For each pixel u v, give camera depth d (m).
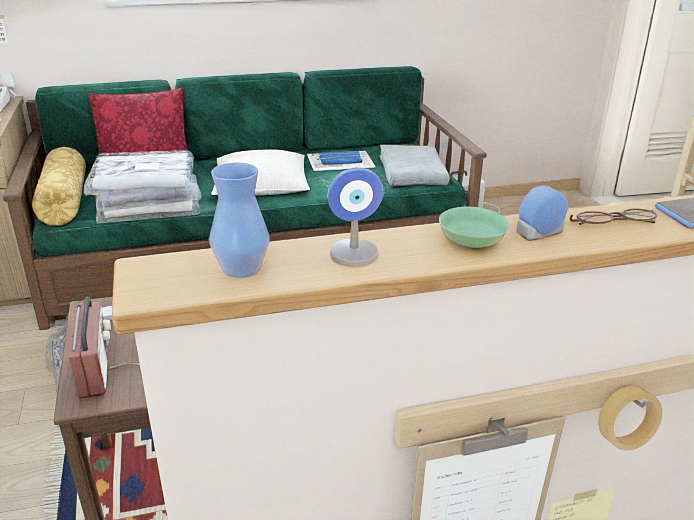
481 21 3.412
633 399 0.971
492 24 3.435
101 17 2.931
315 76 3.126
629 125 3.963
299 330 0.812
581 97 3.786
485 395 0.945
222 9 3.053
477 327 0.887
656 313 0.970
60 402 1.576
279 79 3.081
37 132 3.009
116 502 1.962
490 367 0.930
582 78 3.729
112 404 1.575
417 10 3.297
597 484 1.139
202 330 0.775
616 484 1.155
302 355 0.831
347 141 3.309
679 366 1.014
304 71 3.294
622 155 3.881
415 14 3.304
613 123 3.763
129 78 3.088
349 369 0.863
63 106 2.871
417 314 0.849
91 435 1.641
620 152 3.874
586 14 3.547
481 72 3.549
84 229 2.570
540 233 0.881
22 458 2.108
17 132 2.838
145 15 2.976
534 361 0.948
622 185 3.936
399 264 0.822
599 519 1.191
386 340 0.856
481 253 0.850
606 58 3.669
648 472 1.165
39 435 2.198
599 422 0.993
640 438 1.002
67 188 2.519
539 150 3.882
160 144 2.887
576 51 3.638
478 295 0.861
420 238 0.882
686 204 0.971
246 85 3.048
